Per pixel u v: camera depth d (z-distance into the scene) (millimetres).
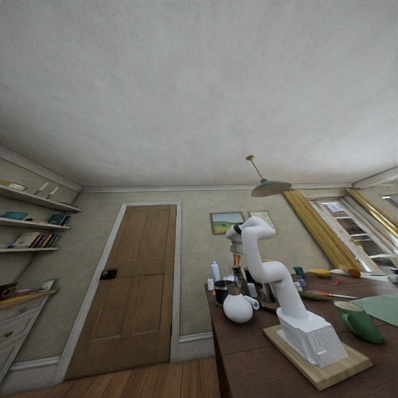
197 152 1348
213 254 1475
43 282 1194
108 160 1370
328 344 315
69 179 1669
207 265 1394
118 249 1433
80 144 1140
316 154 1528
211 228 1692
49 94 768
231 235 688
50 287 1154
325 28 598
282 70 737
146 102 848
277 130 1146
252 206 1995
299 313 375
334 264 1440
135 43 601
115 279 1258
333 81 808
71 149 1188
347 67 745
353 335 385
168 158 1407
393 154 1644
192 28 571
